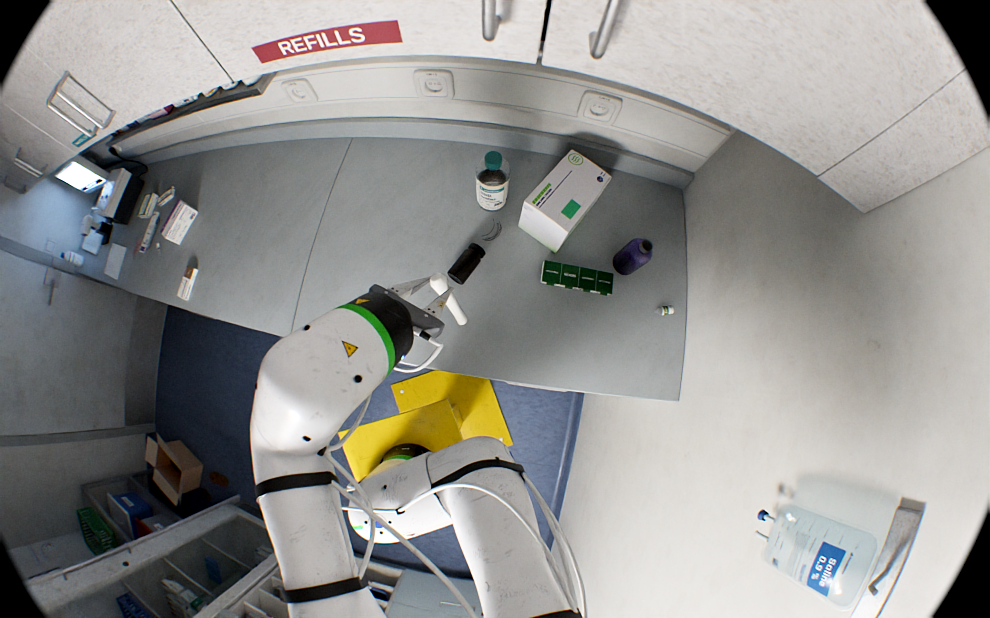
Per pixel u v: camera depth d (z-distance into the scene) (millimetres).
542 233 695
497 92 559
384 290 458
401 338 363
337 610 191
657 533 595
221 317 708
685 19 134
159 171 808
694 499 514
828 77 106
